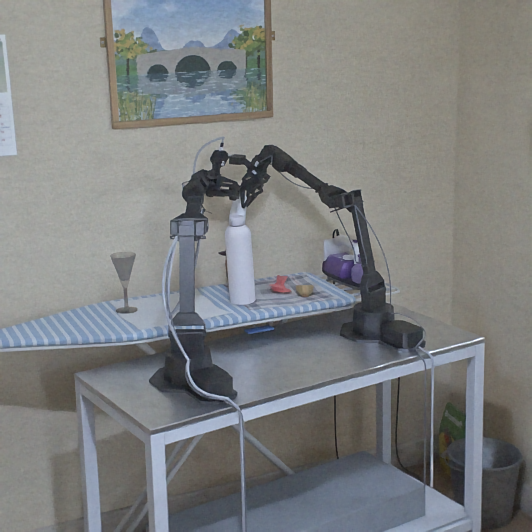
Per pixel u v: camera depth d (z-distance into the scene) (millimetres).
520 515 3707
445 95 3777
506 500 3594
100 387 2809
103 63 3225
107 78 3241
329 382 2825
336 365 2928
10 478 3410
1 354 3301
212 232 3511
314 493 3207
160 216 3418
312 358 2986
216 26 3343
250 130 3484
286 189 3592
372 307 3141
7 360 3314
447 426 3960
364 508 3115
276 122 3517
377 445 3628
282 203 3598
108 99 3257
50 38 3142
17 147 3174
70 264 3327
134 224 3387
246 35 3393
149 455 2562
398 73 3673
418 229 3862
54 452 3453
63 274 3325
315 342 3118
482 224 3752
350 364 2934
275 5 3420
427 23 3676
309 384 2794
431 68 3726
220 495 3745
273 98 3493
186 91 3350
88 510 2995
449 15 3706
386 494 3194
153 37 3264
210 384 2668
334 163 3648
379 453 3626
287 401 2759
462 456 3760
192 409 2648
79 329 3051
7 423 3362
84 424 2929
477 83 3676
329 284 3446
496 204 3660
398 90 3689
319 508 3117
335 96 3589
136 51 3252
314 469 3362
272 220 3596
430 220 3875
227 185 3218
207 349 2840
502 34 3516
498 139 3604
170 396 2735
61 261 3313
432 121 3779
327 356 3000
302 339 3146
